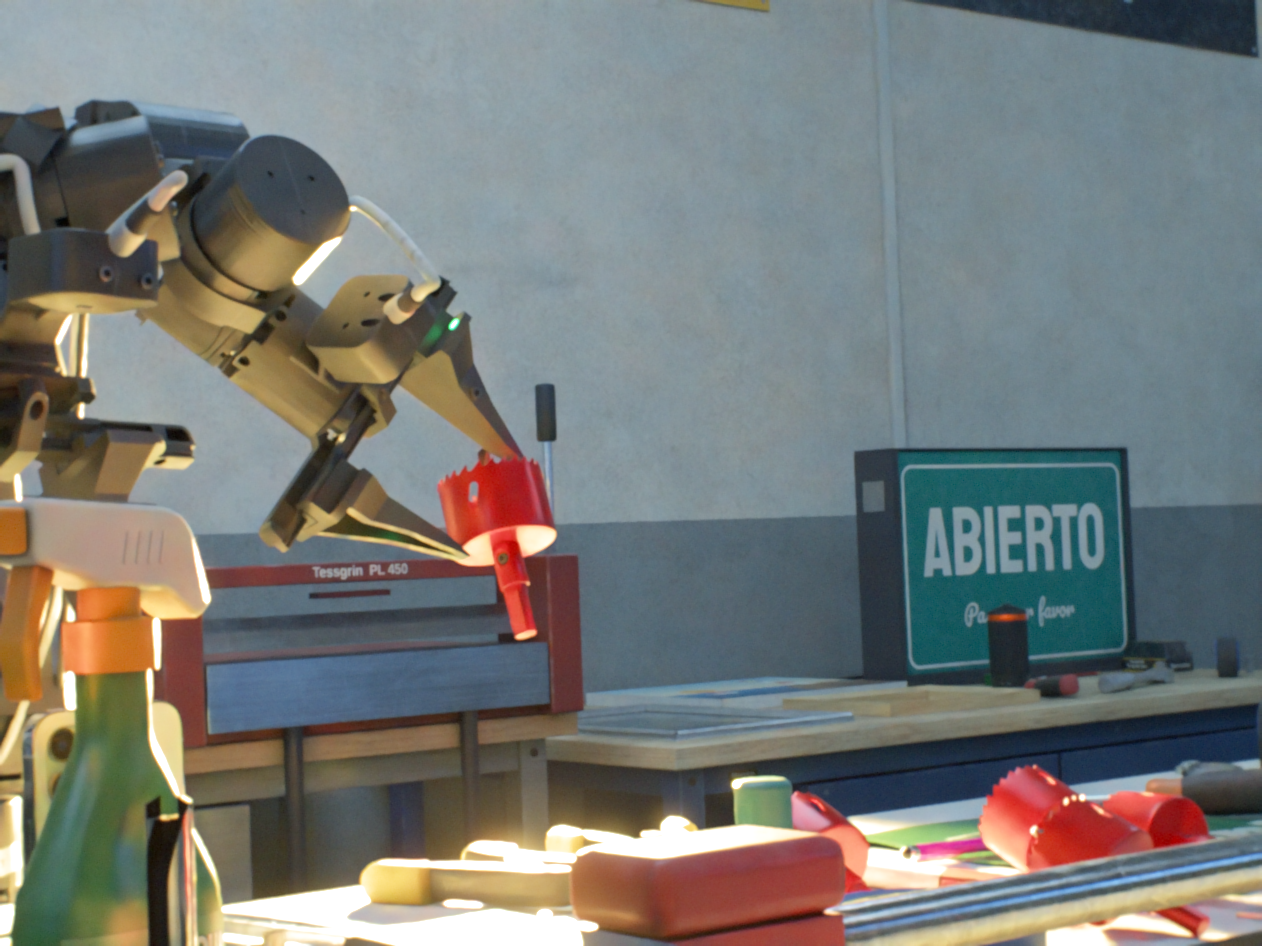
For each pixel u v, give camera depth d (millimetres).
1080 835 1100
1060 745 3277
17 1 3147
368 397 1090
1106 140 4579
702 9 3928
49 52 3172
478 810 2670
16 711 1241
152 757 793
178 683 2434
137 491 3217
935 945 757
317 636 2589
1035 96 4453
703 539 3863
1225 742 3491
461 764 2676
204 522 3280
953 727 3093
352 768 2634
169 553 810
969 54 4342
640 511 3781
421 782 3386
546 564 2748
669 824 1423
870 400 4128
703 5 3929
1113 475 4018
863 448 4110
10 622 763
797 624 3986
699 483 3864
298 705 2525
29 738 828
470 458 3574
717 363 3904
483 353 3601
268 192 1023
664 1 3875
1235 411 4792
